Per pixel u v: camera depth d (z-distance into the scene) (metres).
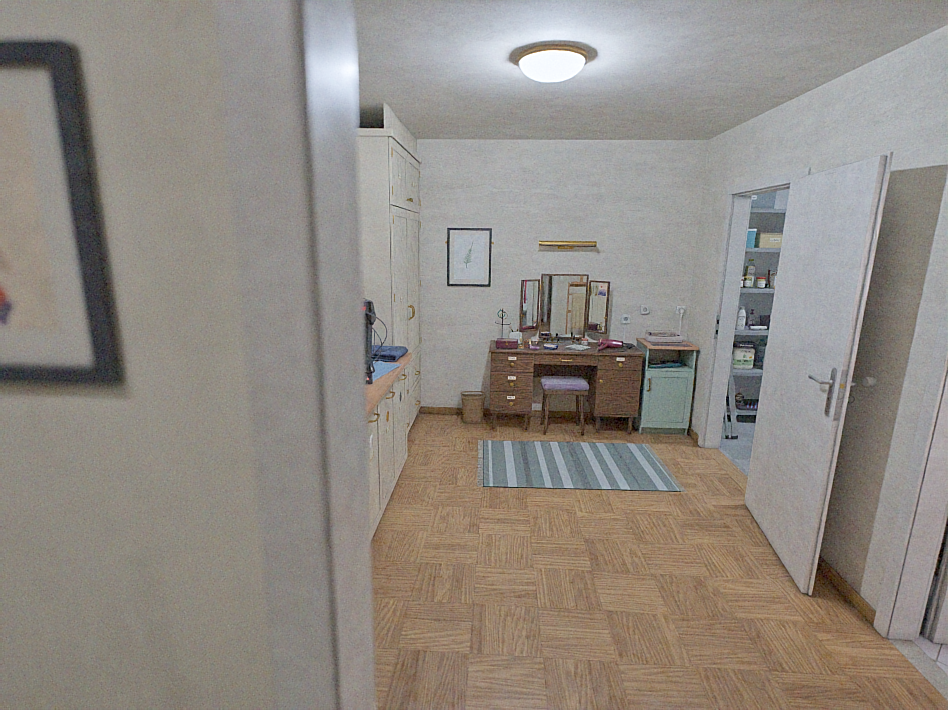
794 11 1.940
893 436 2.260
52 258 0.483
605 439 4.491
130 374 0.512
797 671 2.084
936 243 2.064
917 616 2.230
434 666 2.085
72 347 0.502
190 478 0.534
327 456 0.519
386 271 3.561
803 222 2.766
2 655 0.600
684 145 4.422
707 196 4.382
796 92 2.981
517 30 2.150
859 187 2.231
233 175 0.447
